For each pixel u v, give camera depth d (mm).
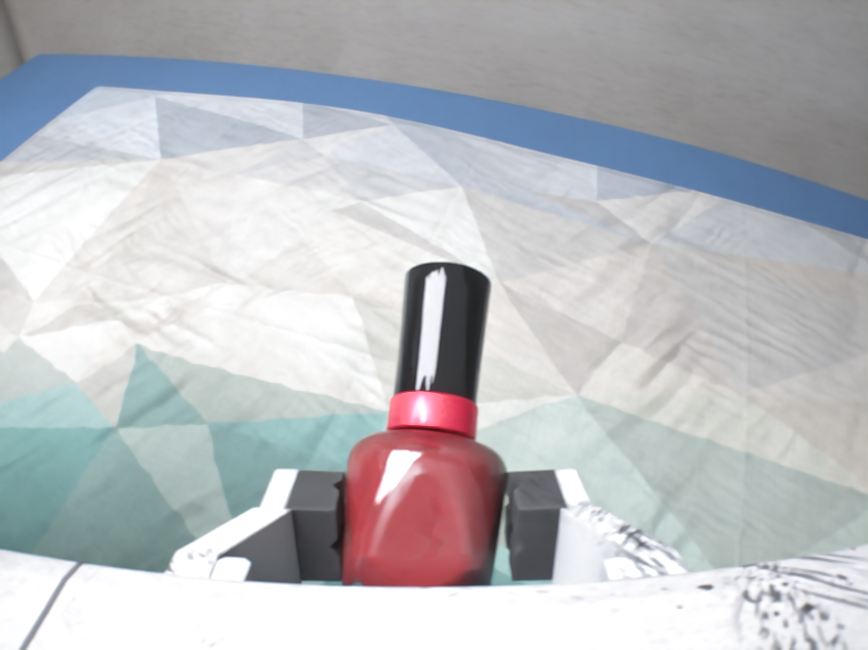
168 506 421
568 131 784
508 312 562
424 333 134
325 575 120
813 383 514
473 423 132
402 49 1002
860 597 72
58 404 474
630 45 874
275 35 1051
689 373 519
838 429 479
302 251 609
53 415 467
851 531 412
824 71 781
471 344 136
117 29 1131
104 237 621
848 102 797
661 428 481
